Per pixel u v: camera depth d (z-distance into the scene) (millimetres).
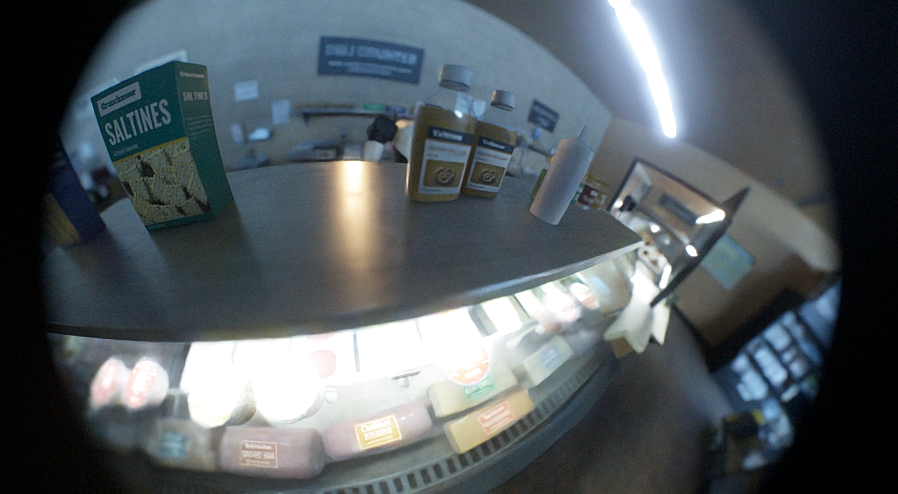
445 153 231
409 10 1141
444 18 1295
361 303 125
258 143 1521
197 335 69
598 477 524
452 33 1457
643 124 2356
